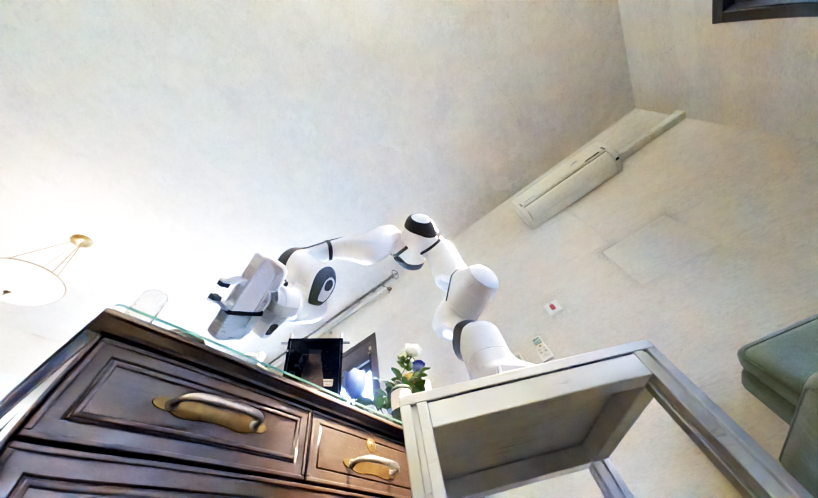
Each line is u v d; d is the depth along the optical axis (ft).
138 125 6.484
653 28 6.571
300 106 6.835
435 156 8.149
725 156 6.114
